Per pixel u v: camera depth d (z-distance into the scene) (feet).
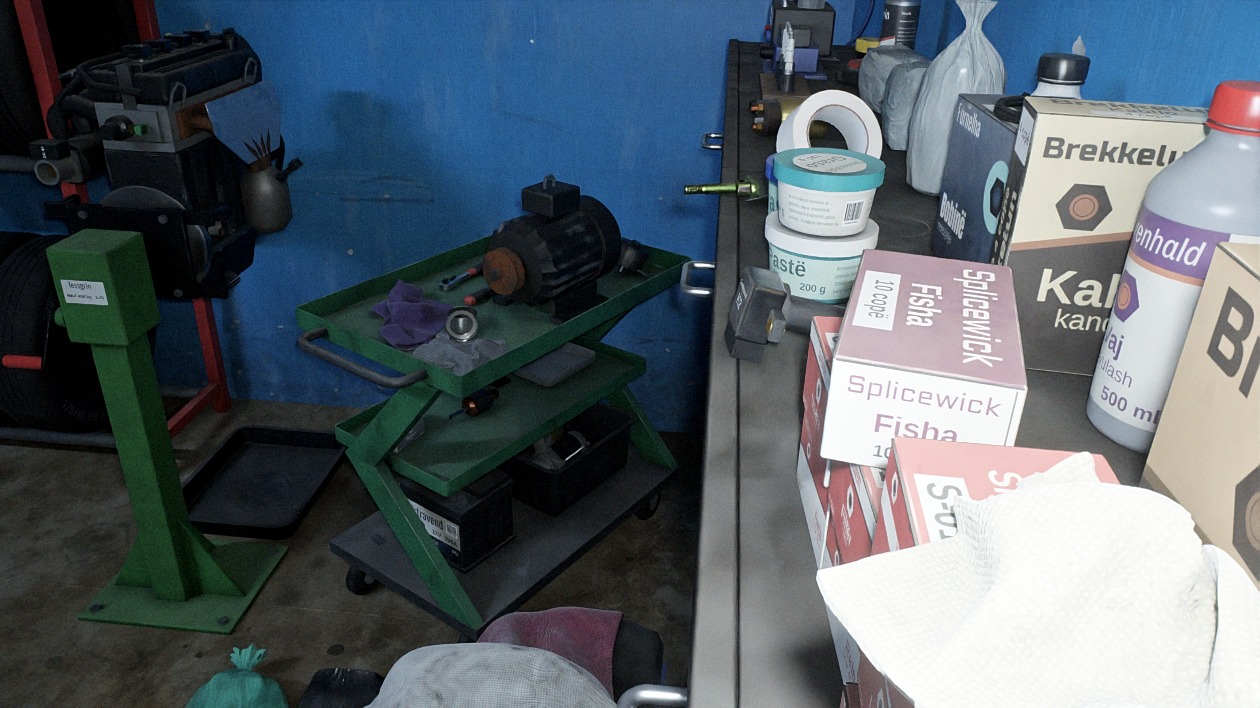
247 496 8.670
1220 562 0.545
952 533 0.687
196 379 10.284
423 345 6.038
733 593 1.252
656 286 7.165
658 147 8.595
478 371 5.707
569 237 6.557
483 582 6.926
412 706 3.572
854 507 1.054
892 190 3.046
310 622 7.232
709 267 3.500
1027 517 0.593
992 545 0.599
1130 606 0.562
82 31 8.327
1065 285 1.812
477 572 7.026
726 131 3.688
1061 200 1.745
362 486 8.882
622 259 7.416
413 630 7.182
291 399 10.266
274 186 7.142
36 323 8.098
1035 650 0.559
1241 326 0.891
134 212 6.412
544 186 6.538
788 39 4.216
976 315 1.091
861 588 0.620
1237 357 0.893
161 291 6.666
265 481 8.894
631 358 8.121
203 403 9.596
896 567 0.640
